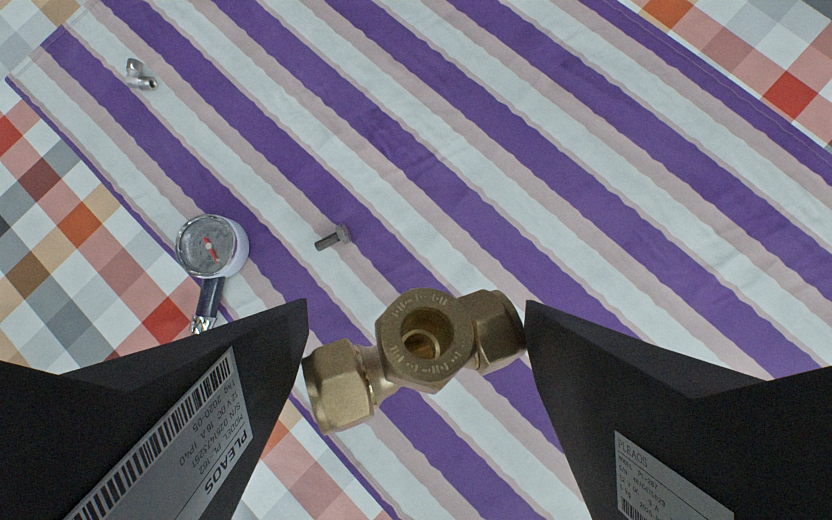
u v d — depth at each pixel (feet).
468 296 0.355
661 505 0.181
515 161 1.236
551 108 1.253
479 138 1.255
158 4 1.410
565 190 1.211
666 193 1.190
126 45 1.395
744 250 1.151
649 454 0.188
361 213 1.247
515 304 1.174
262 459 1.163
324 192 1.265
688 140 1.208
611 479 0.220
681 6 1.275
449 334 0.281
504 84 1.276
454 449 1.127
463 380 1.153
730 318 1.127
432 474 1.122
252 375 0.259
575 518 1.081
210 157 1.310
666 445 0.178
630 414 0.202
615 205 1.195
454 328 0.270
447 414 1.142
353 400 0.303
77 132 1.358
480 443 1.125
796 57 1.225
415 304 0.275
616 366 0.212
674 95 1.232
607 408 0.221
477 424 1.133
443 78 1.293
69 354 1.249
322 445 1.157
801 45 1.229
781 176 1.174
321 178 1.273
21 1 1.456
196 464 0.209
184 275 1.261
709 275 1.147
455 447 1.128
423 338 0.337
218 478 0.228
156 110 1.349
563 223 1.197
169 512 0.192
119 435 0.165
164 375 0.187
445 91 1.286
